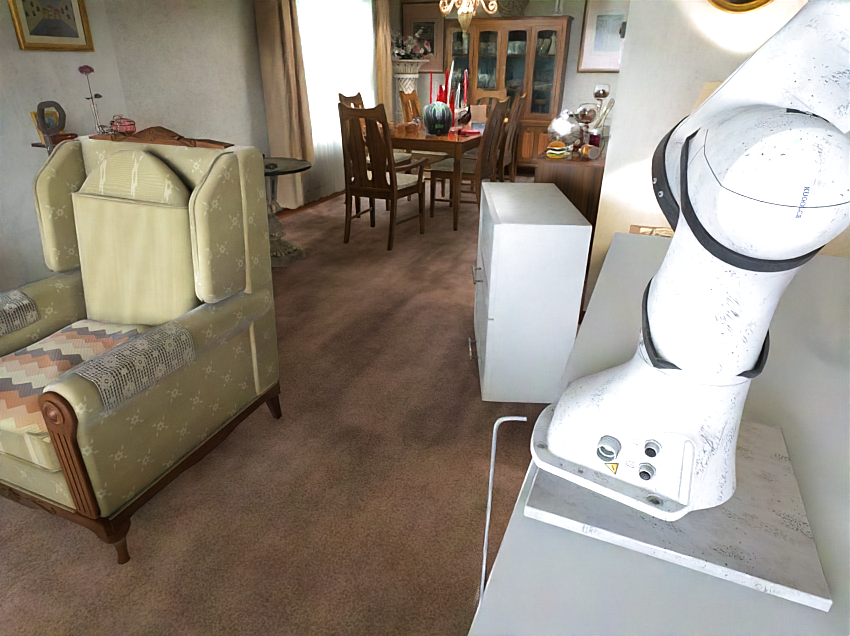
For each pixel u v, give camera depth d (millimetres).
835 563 509
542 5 6268
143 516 1649
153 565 1488
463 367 2477
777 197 364
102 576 1456
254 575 1461
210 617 1350
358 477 1811
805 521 538
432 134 4545
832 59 410
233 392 1795
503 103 4499
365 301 3163
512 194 2346
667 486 551
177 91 3894
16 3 2828
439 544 1559
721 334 483
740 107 449
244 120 4589
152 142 1765
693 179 430
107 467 1374
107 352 1414
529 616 458
